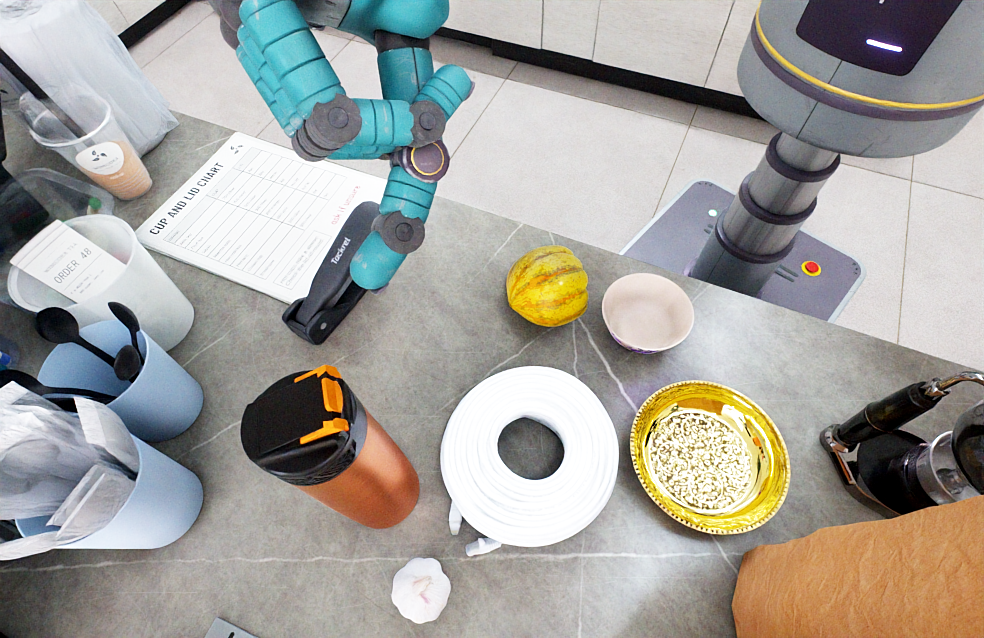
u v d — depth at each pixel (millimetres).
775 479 500
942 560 244
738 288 1235
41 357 619
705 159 1991
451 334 614
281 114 352
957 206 1828
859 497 500
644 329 598
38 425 400
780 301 1336
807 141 775
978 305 1623
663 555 485
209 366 605
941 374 566
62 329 486
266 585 485
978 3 565
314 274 662
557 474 477
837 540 335
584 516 455
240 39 311
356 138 307
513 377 524
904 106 678
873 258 1729
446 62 2366
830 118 731
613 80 2232
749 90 819
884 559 286
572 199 1912
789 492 510
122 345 532
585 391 513
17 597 488
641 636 453
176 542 507
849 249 1751
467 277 655
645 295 606
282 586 484
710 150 2015
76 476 452
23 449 381
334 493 358
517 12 2126
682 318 575
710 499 508
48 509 439
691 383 540
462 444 488
